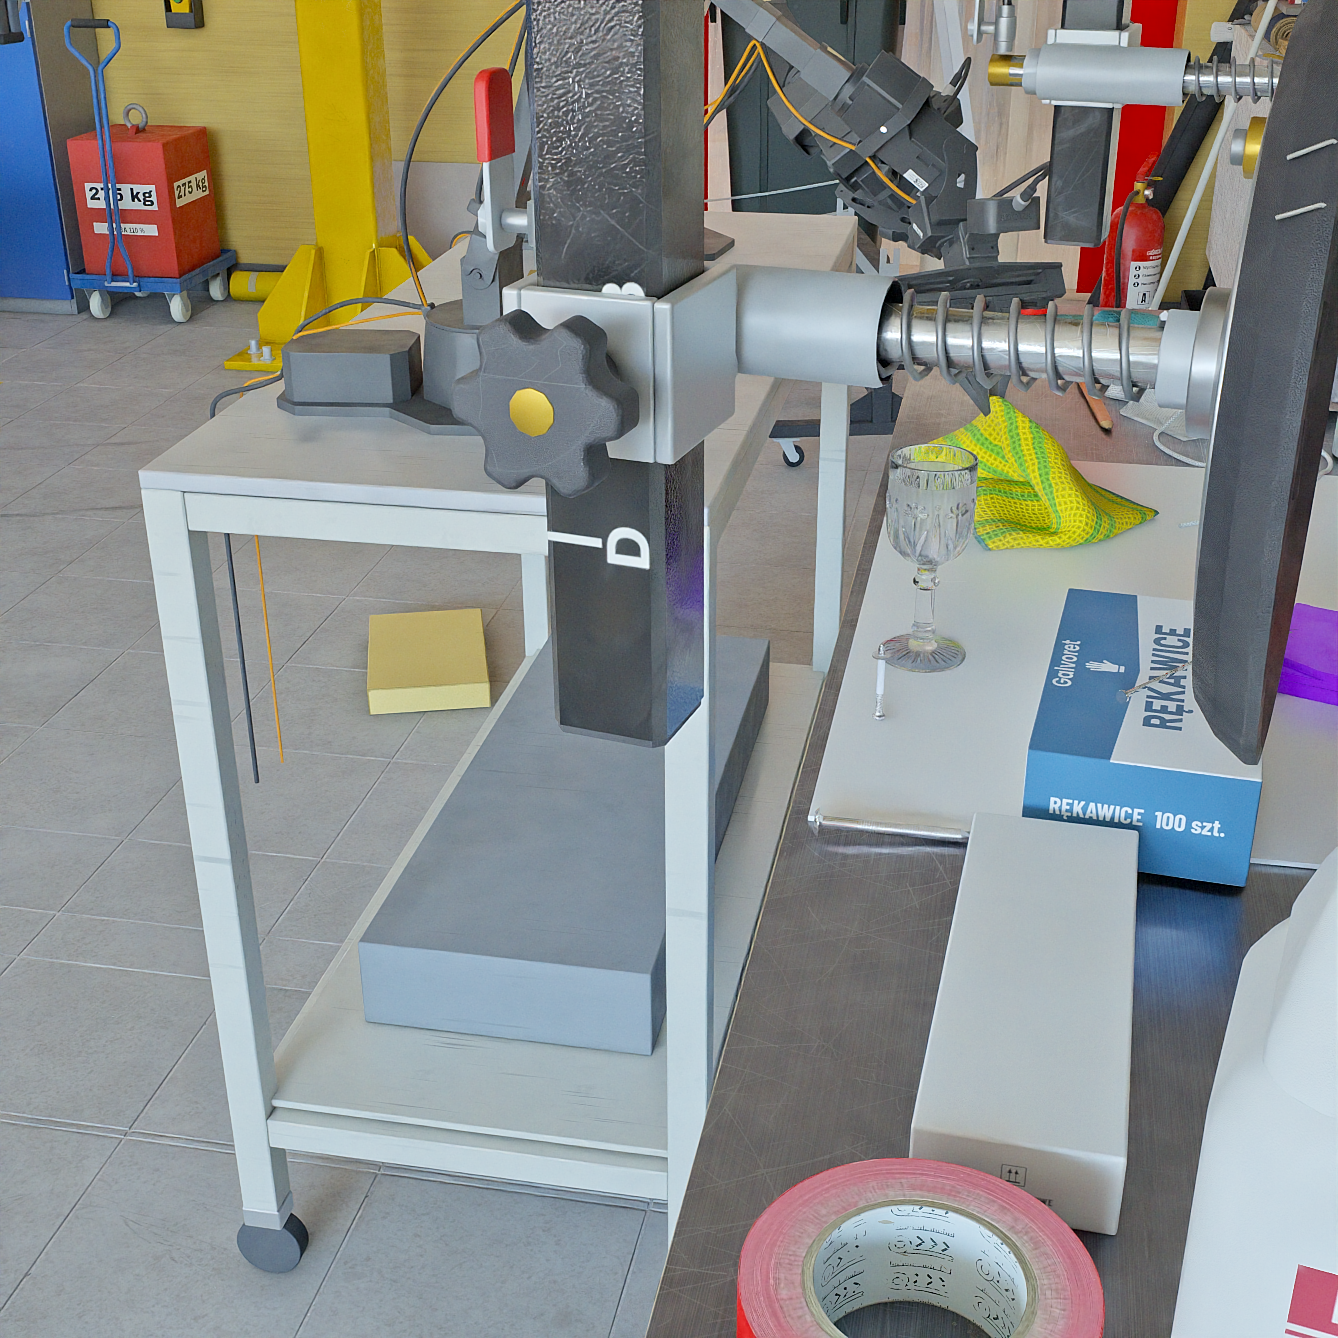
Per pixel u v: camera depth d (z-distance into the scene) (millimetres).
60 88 5214
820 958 889
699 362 524
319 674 3134
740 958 1968
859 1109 786
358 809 2709
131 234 5220
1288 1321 487
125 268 5270
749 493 3960
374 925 1850
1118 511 1410
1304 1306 483
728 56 5029
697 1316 678
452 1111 1738
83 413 4515
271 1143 1757
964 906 859
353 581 3515
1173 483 1507
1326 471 1525
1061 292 1451
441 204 5377
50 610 3392
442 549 3665
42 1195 1951
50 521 3823
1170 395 520
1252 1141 480
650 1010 1788
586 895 1900
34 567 3588
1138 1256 705
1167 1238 714
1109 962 816
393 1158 1734
